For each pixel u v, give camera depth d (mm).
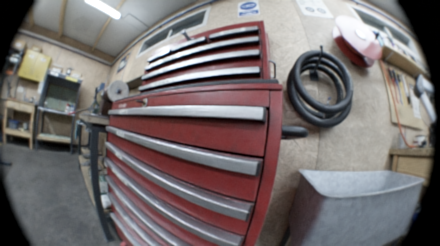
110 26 1369
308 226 222
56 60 928
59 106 1252
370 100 356
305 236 211
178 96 271
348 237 120
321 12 499
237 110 182
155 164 281
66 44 1029
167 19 1341
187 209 226
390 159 217
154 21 1555
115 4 908
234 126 206
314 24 546
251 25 362
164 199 257
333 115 457
